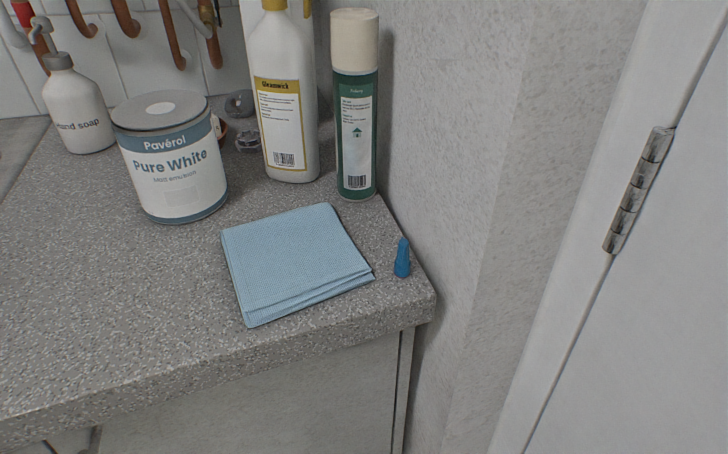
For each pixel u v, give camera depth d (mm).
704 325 289
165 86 793
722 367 283
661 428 338
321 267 454
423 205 485
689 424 314
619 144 328
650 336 332
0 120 730
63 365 369
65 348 382
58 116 609
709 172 269
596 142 341
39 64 708
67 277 450
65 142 637
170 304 424
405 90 477
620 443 384
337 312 421
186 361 374
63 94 596
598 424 408
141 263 468
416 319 454
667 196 298
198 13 746
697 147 273
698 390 302
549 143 323
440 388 537
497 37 297
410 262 457
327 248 477
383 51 523
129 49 740
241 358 391
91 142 640
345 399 567
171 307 421
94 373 364
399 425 664
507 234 367
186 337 394
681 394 316
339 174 552
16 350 380
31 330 397
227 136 703
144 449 477
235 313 417
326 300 432
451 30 356
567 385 443
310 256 467
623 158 326
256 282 434
